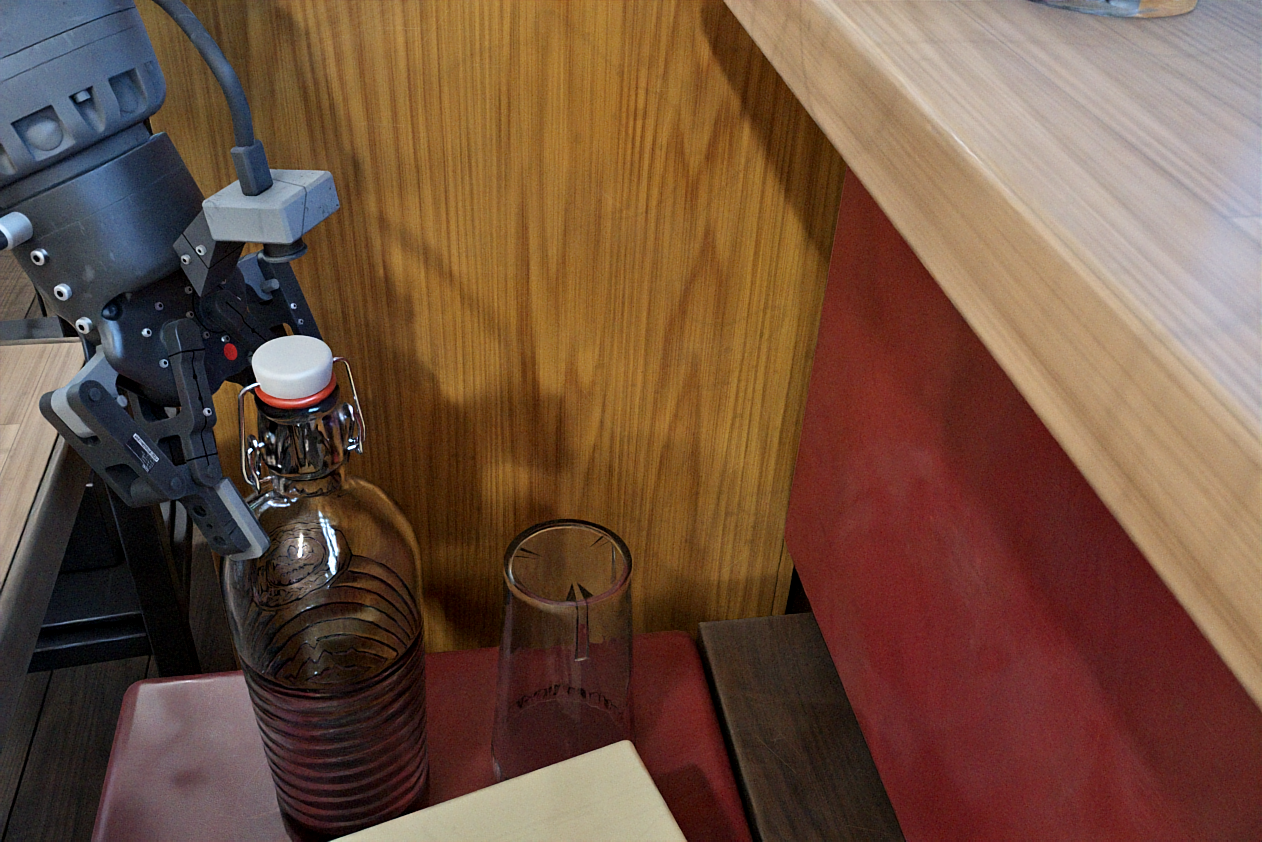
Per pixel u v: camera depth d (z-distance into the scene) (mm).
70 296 448
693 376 763
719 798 675
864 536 596
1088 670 394
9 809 1132
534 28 611
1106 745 386
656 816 518
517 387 745
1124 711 374
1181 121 230
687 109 652
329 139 627
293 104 613
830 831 666
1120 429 170
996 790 467
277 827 645
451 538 811
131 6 444
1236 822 324
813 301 744
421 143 637
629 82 637
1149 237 187
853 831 667
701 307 732
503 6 601
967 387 470
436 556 818
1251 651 145
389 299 691
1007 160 209
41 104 410
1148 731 362
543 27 611
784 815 673
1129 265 179
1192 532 155
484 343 721
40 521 442
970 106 230
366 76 611
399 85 616
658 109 649
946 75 244
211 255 447
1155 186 203
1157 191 202
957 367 478
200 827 643
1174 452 158
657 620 896
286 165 632
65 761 1179
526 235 682
